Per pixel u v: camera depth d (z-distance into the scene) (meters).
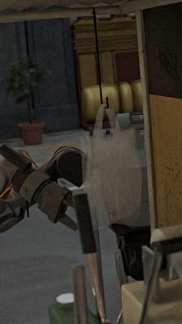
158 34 1.456
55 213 1.513
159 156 1.573
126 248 1.878
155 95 1.538
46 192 1.498
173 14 1.353
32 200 1.532
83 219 0.968
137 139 1.782
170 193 1.535
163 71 1.463
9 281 4.281
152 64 1.525
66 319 0.946
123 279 1.910
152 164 1.622
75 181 1.783
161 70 1.474
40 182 1.512
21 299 3.945
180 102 1.393
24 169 1.516
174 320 0.977
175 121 1.438
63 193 1.477
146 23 1.520
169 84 1.440
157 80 1.509
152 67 1.528
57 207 1.496
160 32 1.442
